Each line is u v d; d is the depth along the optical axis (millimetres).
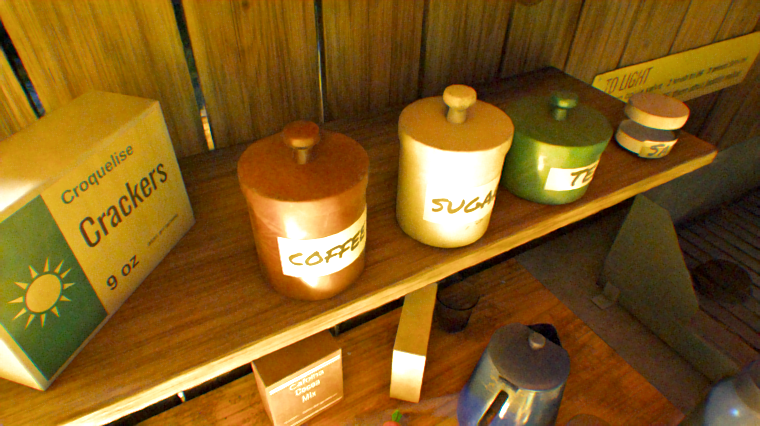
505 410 660
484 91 700
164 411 776
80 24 429
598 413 790
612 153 578
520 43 716
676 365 861
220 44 500
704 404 616
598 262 1057
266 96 561
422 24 625
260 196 325
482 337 900
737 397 576
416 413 783
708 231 979
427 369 845
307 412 752
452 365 852
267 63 538
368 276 416
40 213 296
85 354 351
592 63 833
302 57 555
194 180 517
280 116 586
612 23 796
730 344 810
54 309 321
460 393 794
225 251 436
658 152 557
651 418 785
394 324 918
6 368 318
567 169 466
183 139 541
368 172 353
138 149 367
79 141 330
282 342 379
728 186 1053
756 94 1253
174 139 536
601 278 974
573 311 950
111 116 357
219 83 524
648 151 557
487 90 703
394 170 540
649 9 821
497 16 663
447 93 385
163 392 343
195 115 532
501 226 471
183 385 350
